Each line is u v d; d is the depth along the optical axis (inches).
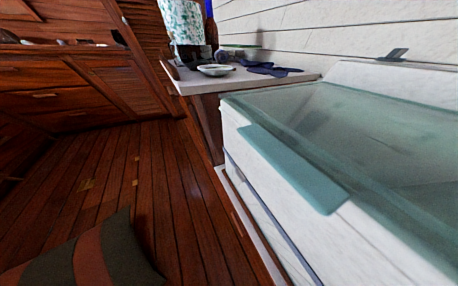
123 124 54.26
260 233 16.59
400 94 7.44
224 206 28.51
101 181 32.61
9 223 24.73
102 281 15.72
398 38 8.98
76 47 29.41
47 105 36.18
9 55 26.87
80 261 16.08
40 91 33.12
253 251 22.47
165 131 51.44
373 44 10.10
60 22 33.98
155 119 59.03
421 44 8.32
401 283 2.50
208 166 37.58
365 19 9.90
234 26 23.91
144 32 29.17
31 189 30.34
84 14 34.51
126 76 38.52
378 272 2.88
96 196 29.47
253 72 13.05
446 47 7.66
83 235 18.42
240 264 21.08
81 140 45.39
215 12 27.34
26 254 21.29
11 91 31.35
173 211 27.35
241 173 10.82
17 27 31.97
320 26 12.55
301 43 14.80
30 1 29.99
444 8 7.23
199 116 11.65
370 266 3.01
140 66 38.26
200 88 9.16
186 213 27.11
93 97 39.33
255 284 19.38
